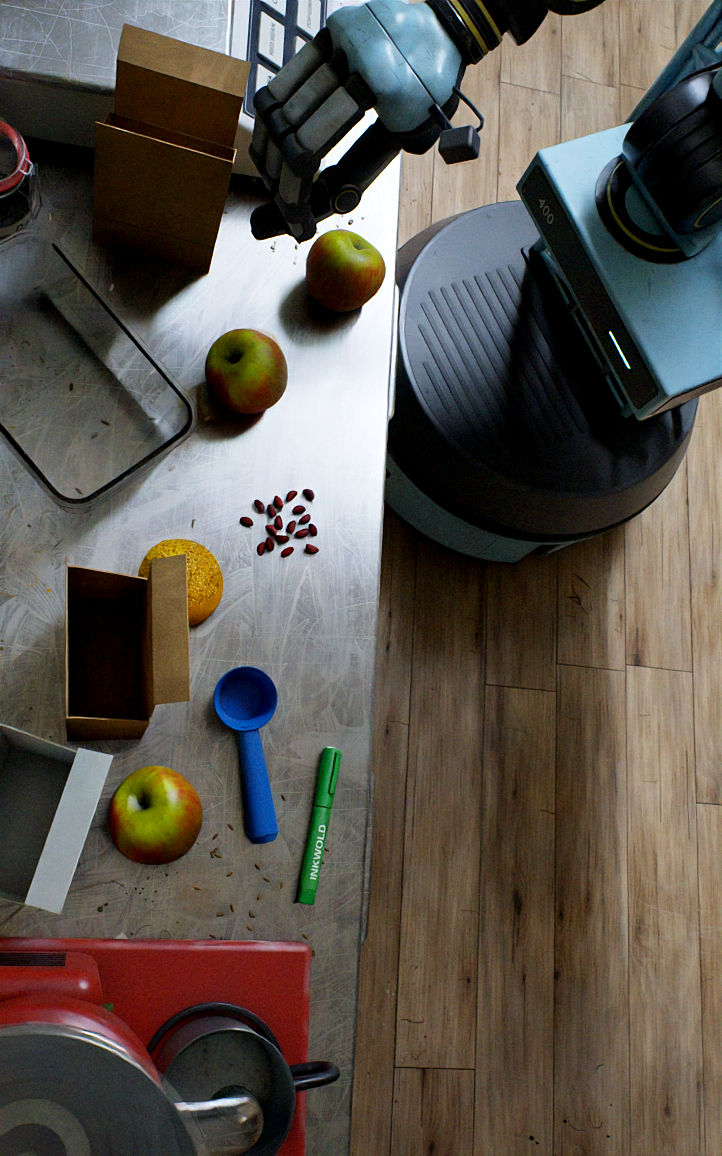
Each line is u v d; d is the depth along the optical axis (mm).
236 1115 658
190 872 882
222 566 952
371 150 835
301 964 851
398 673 1892
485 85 2253
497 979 1799
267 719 897
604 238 1334
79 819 696
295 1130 820
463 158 761
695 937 1896
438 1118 1723
